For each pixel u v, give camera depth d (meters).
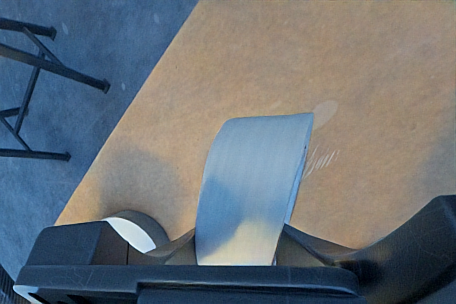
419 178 0.191
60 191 1.671
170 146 0.317
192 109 0.280
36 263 0.054
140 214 0.385
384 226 0.222
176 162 0.323
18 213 2.066
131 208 0.399
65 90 1.287
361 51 0.177
